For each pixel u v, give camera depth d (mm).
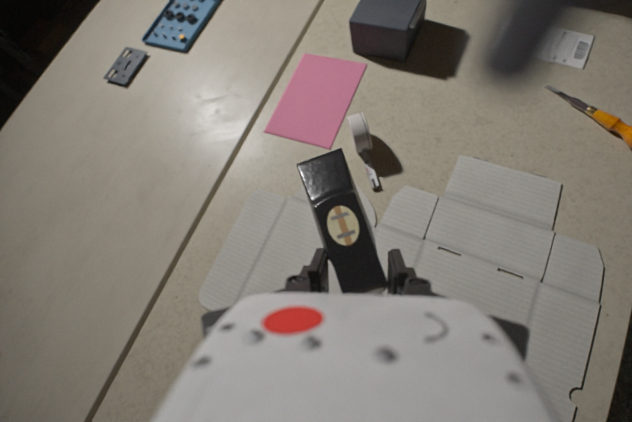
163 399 489
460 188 505
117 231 611
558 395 391
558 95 527
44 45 1846
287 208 553
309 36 682
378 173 544
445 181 516
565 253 444
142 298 553
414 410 67
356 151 535
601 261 431
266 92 653
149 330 531
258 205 566
